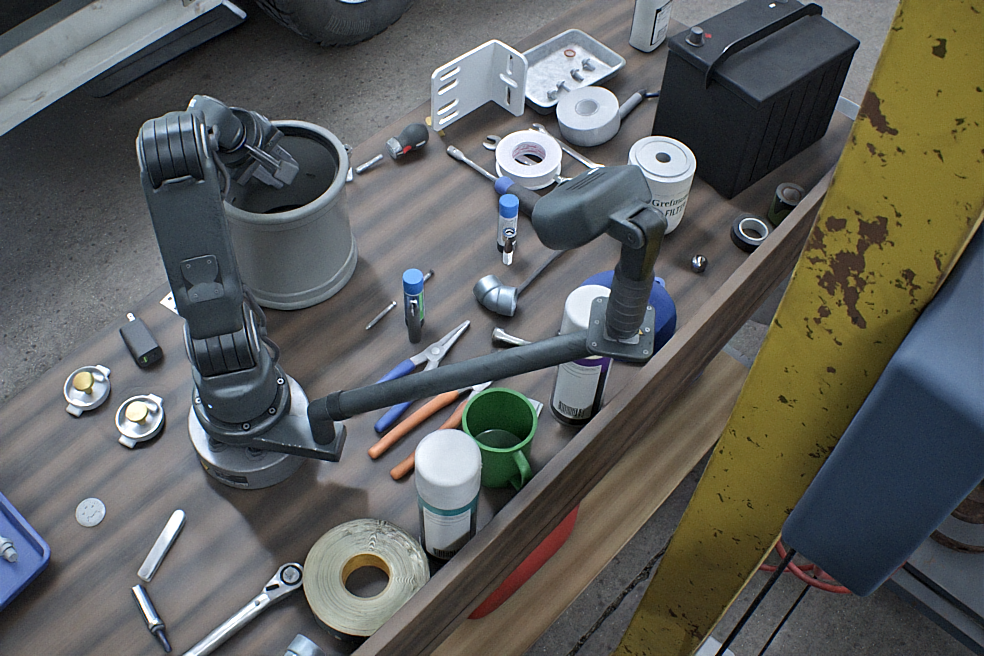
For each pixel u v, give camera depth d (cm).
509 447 114.2
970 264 62.0
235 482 108.5
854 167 59.0
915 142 54.4
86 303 234.7
